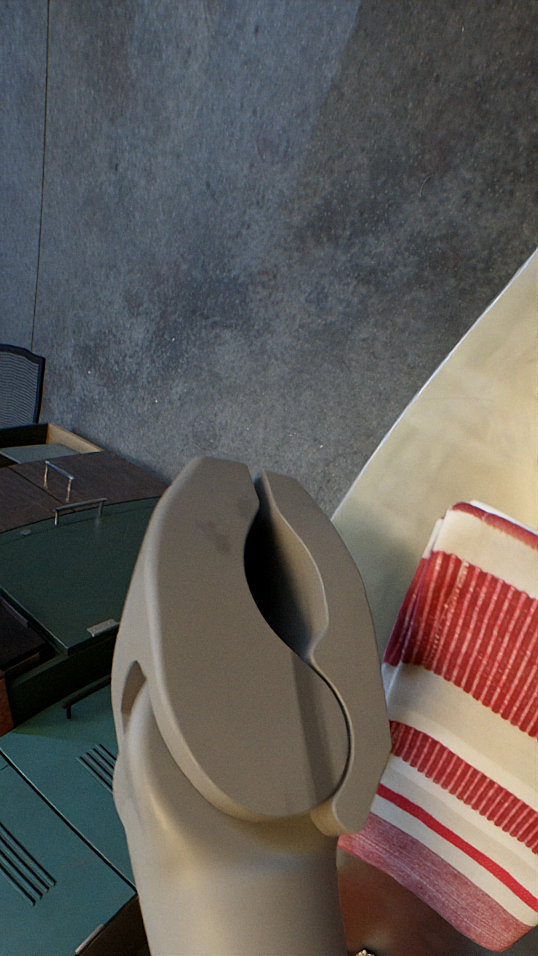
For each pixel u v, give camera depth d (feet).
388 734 0.358
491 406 0.263
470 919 0.945
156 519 0.207
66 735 1.800
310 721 0.308
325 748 0.320
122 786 0.333
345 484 2.175
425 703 0.637
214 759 0.267
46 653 1.583
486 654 0.522
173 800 0.287
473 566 0.425
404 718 0.670
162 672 0.233
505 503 0.368
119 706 0.373
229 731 0.270
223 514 0.235
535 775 0.642
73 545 1.704
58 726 1.782
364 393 1.507
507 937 0.934
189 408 1.796
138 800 0.285
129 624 0.272
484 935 0.957
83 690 1.894
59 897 1.646
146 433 2.043
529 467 0.314
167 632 0.228
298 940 0.360
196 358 1.364
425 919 1.136
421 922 1.155
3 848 1.533
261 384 1.556
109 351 1.243
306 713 0.305
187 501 0.217
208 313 1.000
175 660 0.236
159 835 0.296
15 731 1.642
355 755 0.339
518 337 0.171
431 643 0.539
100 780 1.859
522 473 0.325
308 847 0.365
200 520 0.224
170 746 0.270
